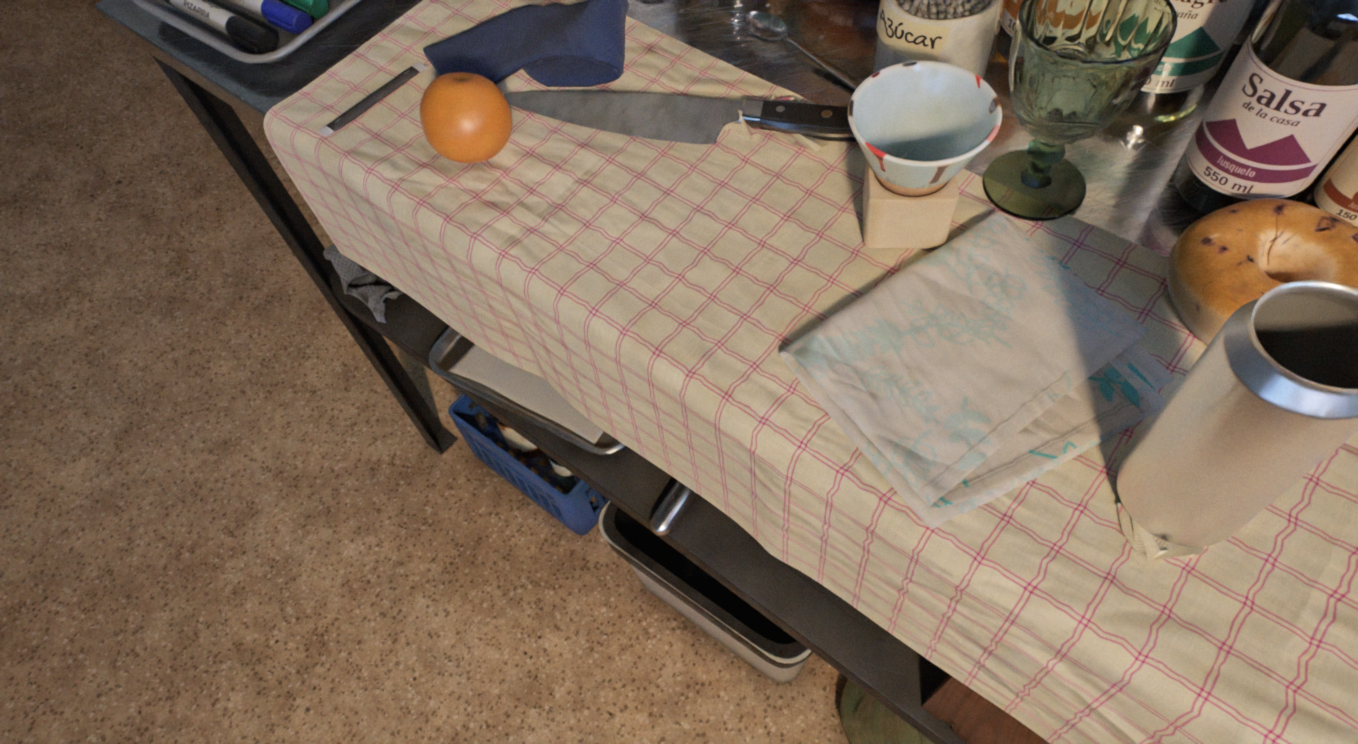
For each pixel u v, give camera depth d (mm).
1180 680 479
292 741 1386
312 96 795
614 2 770
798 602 951
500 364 1142
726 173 706
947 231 632
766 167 706
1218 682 476
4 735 1438
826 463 561
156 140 2145
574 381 744
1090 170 675
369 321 1216
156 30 863
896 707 893
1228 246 569
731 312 634
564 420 1090
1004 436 557
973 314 605
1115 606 501
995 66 743
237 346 1801
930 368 585
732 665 1385
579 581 1477
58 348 1835
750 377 600
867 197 627
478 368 1142
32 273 1948
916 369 586
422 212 709
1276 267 585
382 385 1721
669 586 1210
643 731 1346
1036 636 519
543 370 800
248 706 1420
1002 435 558
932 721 880
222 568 1548
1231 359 405
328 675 1434
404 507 1578
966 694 802
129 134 2163
